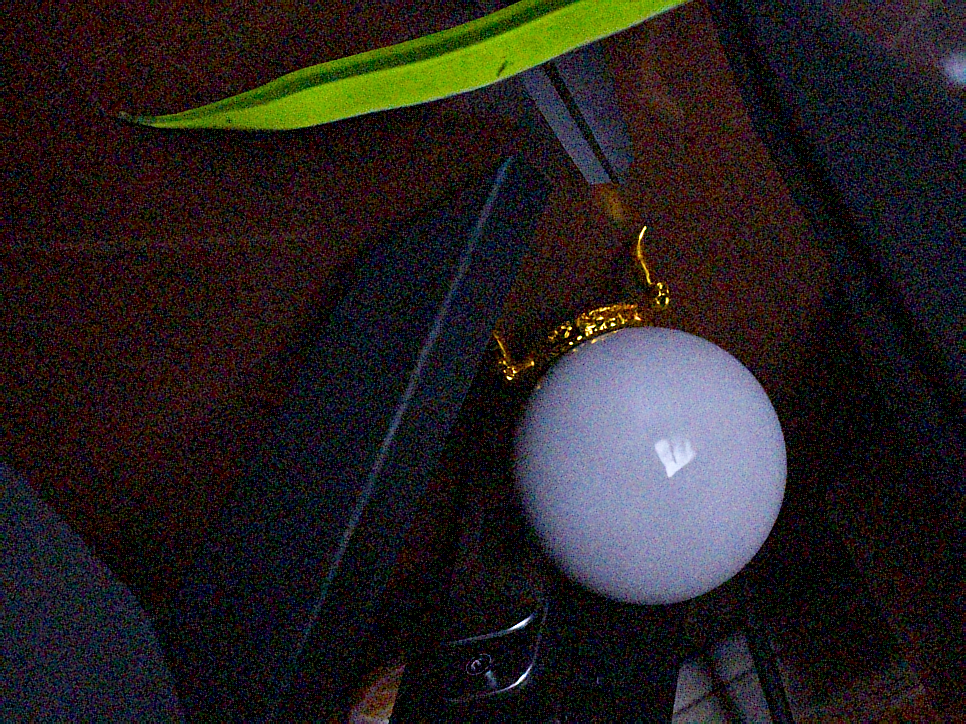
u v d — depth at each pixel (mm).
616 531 337
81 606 95
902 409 404
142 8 262
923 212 60
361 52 289
